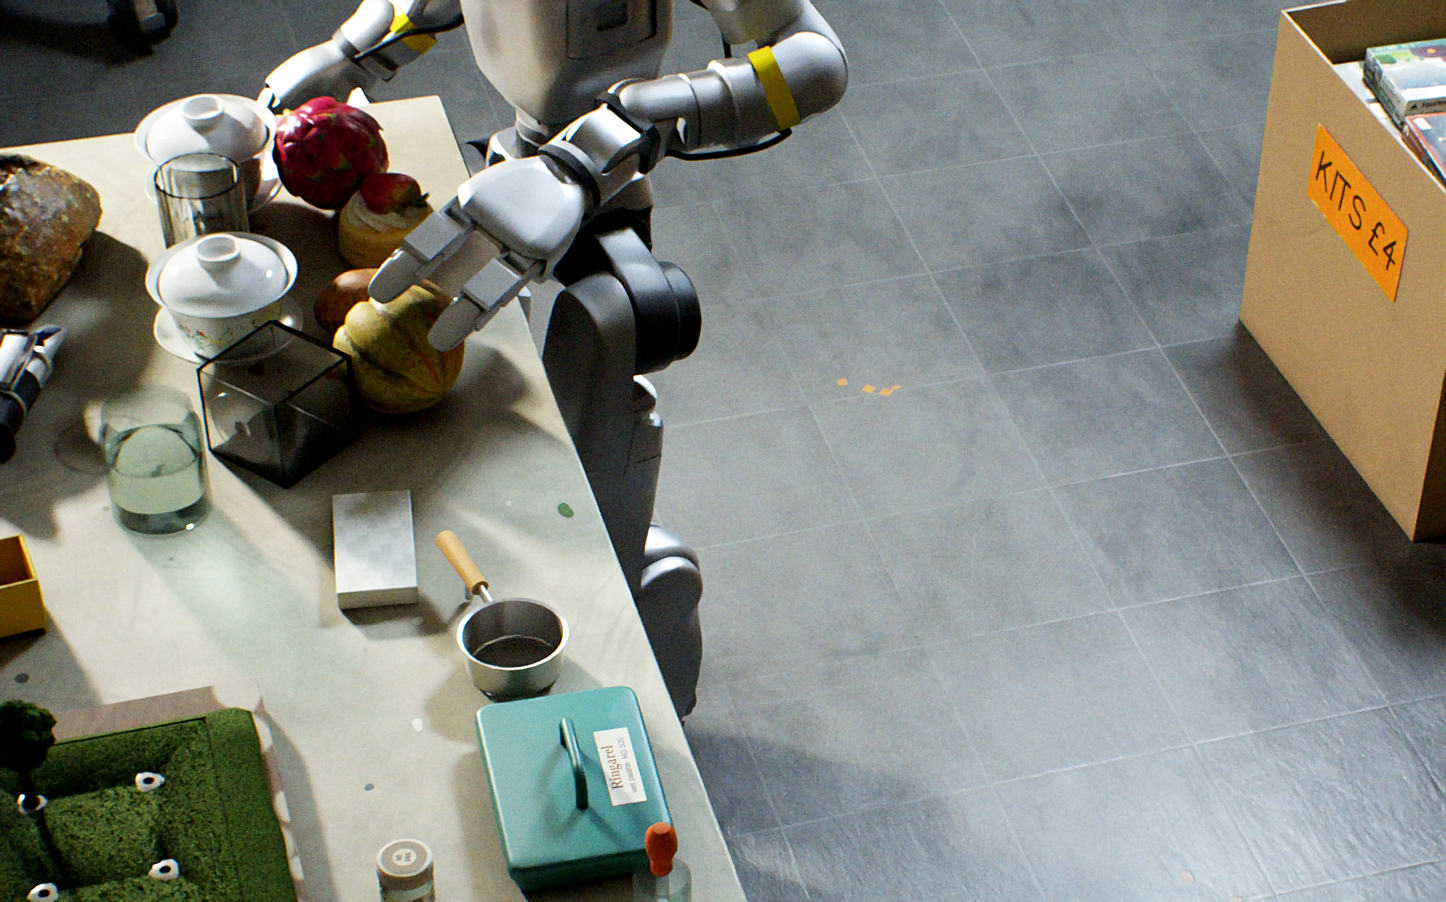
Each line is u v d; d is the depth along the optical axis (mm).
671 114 2312
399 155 2568
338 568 2139
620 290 2591
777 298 3803
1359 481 3567
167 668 2078
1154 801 3149
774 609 3355
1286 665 3317
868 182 4010
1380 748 3223
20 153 2417
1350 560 3457
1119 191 4016
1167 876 3068
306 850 1953
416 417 2298
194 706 2016
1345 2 3542
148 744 1942
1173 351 3749
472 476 2247
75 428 2272
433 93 4132
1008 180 4026
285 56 4187
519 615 2106
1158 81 4228
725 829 3095
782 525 3466
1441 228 3264
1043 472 3558
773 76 2338
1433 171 3354
